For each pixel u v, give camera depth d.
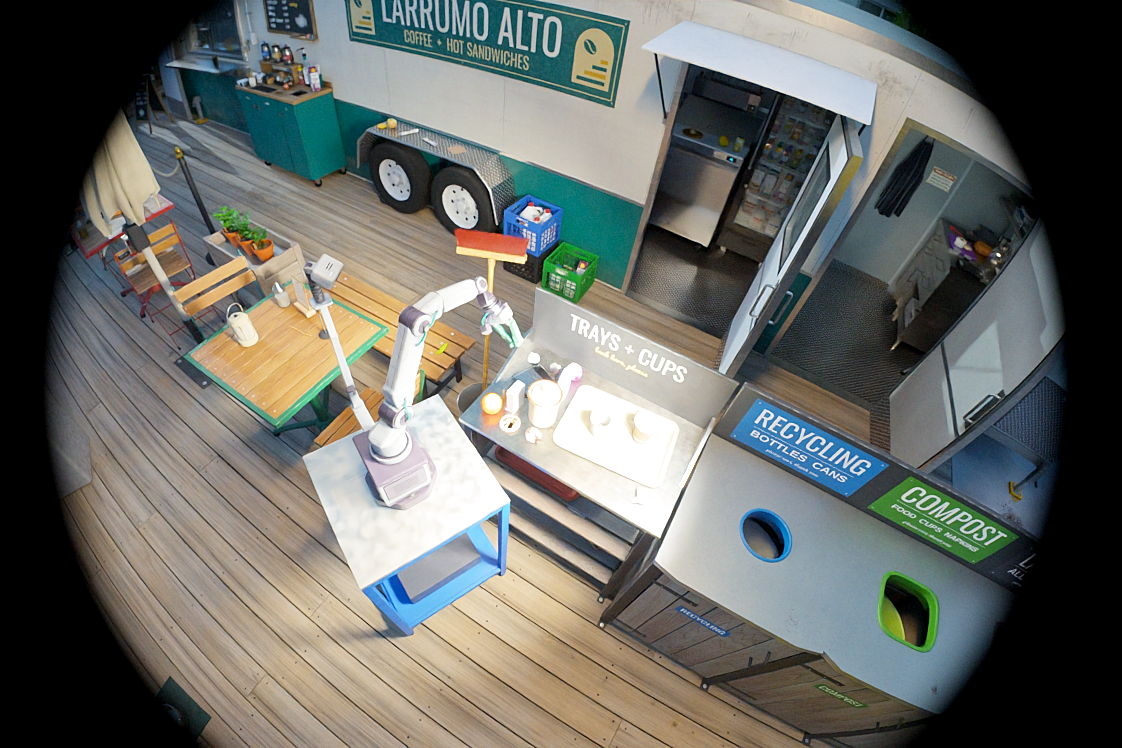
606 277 3.704
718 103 3.727
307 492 2.353
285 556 2.125
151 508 2.161
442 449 1.609
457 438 1.645
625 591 1.699
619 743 1.780
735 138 3.605
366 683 1.825
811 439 1.469
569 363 1.889
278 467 2.422
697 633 1.604
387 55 3.343
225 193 4.156
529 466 1.961
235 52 4.193
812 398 3.185
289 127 3.848
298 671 1.811
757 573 1.374
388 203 4.121
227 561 2.063
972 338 2.214
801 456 1.540
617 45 2.497
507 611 2.095
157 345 2.862
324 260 1.275
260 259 2.673
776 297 2.087
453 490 1.514
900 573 1.397
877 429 2.924
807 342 3.576
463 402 2.323
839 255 4.271
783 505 1.538
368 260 3.654
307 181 4.398
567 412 1.698
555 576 2.225
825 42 1.968
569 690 1.902
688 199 3.863
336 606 2.012
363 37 3.322
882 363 3.524
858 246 4.114
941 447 2.143
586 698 1.887
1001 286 2.072
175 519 2.149
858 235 4.051
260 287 2.644
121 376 2.662
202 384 2.697
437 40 3.042
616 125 2.842
